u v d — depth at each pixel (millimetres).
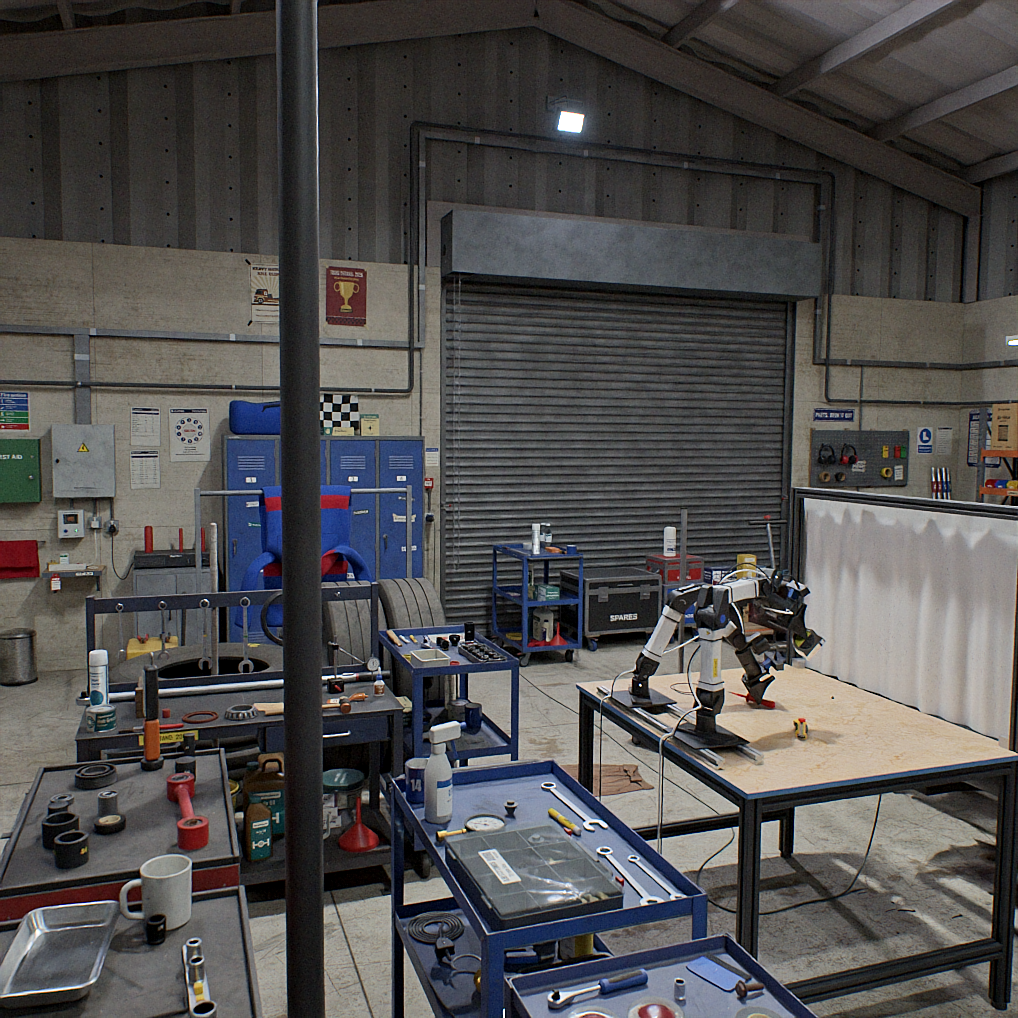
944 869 3867
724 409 8824
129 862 1757
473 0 7524
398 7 7326
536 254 7620
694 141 8530
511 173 7979
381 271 7543
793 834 3957
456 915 2537
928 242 9504
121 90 6858
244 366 7237
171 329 7038
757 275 8345
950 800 4600
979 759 2799
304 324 2230
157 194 7024
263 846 3543
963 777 2790
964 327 9608
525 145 7820
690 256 8101
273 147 7236
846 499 3564
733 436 8882
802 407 9021
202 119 7035
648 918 1840
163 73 6998
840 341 9116
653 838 3727
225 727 3368
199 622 5274
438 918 2508
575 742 5424
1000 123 8457
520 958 2299
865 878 3784
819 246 8545
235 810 4417
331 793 4241
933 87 8132
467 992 2188
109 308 6882
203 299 7099
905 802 4571
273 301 7269
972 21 7109
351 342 7451
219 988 1362
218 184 7152
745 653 3301
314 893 2352
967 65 7690
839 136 8808
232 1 6719
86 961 1410
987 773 2822
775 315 8939
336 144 7416
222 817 1964
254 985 1350
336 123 7405
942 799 4612
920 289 9445
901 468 9425
